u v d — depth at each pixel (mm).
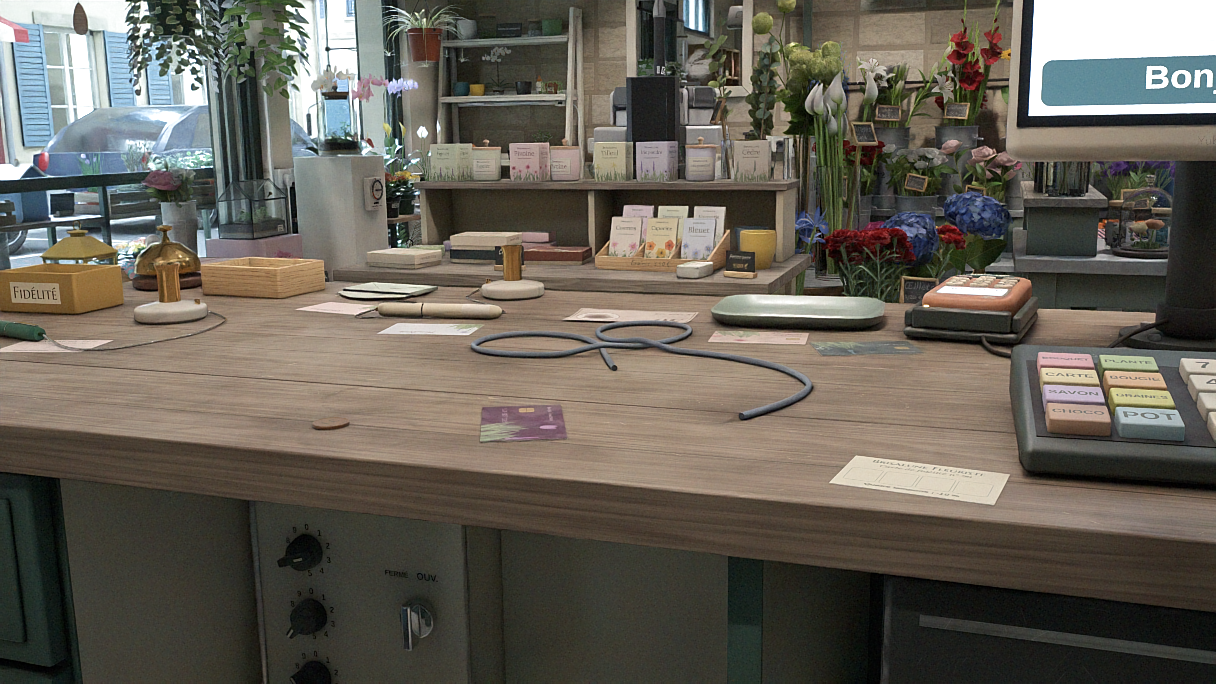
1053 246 3043
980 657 565
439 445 679
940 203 5436
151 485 713
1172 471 576
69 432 728
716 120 3322
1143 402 621
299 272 1303
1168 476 577
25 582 779
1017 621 556
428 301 1244
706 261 2484
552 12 6194
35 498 768
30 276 1197
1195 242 911
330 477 665
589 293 1284
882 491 582
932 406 753
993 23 5131
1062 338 980
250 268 1285
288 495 678
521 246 1255
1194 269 915
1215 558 508
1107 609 540
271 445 685
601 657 935
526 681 964
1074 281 3040
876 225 3673
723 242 2567
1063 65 882
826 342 973
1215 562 508
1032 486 586
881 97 5529
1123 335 912
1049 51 886
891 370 864
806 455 647
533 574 942
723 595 887
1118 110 866
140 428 729
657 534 599
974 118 5320
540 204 3020
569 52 6001
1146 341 920
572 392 809
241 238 4369
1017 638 556
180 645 905
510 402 782
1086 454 588
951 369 864
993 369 861
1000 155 4994
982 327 949
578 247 2752
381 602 914
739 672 627
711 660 901
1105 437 600
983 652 564
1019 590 554
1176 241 923
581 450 664
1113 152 869
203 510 924
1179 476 576
